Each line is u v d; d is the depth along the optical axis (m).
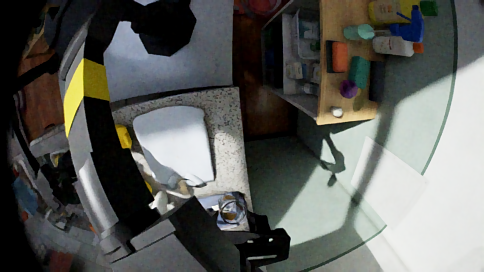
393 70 0.397
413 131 0.364
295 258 0.481
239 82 1.195
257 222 0.198
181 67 0.433
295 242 0.548
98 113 0.050
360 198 0.667
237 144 0.441
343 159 0.802
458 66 0.148
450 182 0.215
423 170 0.326
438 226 0.226
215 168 0.461
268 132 1.472
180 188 0.465
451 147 0.218
